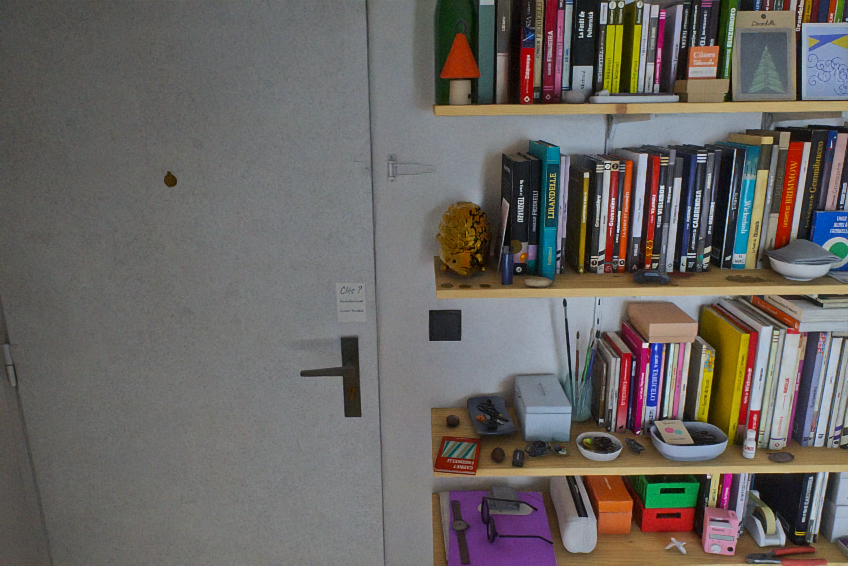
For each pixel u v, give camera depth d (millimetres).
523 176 1301
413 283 1575
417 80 1447
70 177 1483
